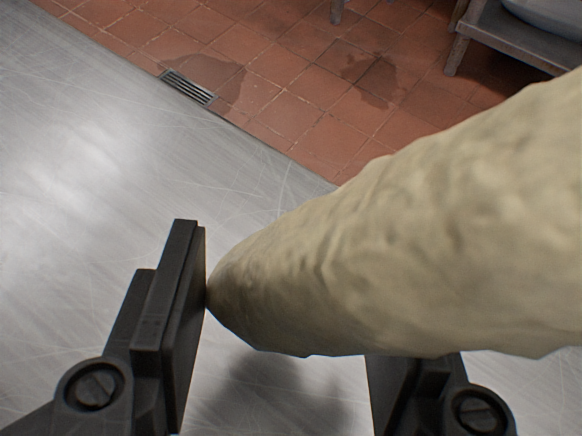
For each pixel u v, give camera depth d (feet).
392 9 5.774
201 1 5.659
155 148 0.692
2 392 0.509
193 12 5.547
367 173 0.255
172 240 0.351
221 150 0.699
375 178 0.236
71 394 0.264
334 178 4.401
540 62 4.452
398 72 5.190
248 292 0.320
